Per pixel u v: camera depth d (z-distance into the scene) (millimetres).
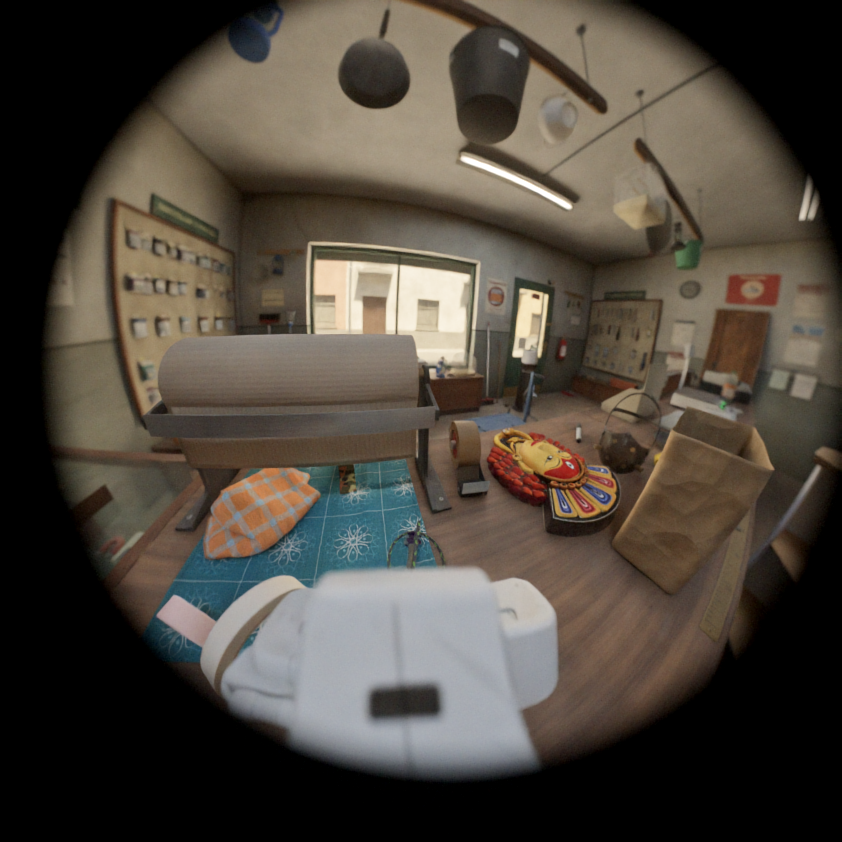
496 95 364
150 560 115
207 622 81
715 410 661
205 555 155
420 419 284
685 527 154
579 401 3481
